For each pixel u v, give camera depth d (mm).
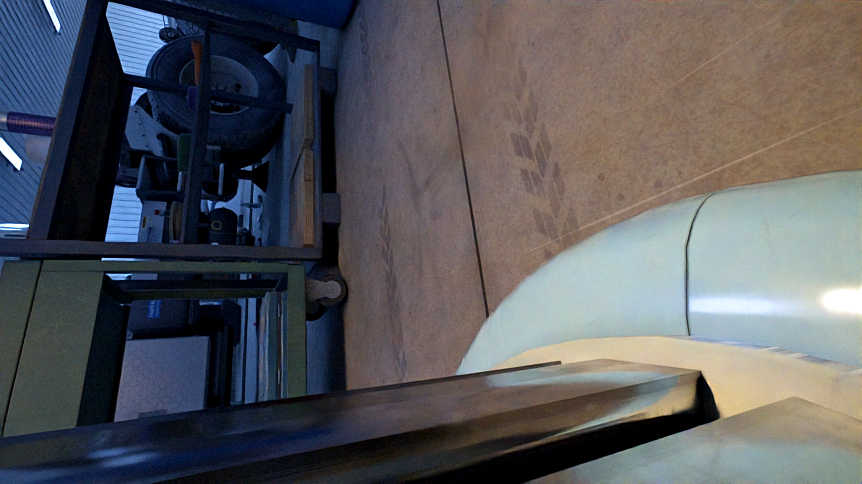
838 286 95
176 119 2937
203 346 2519
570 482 50
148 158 2812
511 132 591
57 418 874
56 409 879
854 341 90
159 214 2764
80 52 1242
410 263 886
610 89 437
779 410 77
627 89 417
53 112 12066
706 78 347
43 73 11268
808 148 282
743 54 322
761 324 106
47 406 874
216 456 55
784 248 106
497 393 86
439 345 748
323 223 1434
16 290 917
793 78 292
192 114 2992
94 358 1039
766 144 305
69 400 893
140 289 1492
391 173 1025
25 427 847
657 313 132
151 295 1364
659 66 387
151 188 3088
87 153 1390
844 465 60
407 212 918
